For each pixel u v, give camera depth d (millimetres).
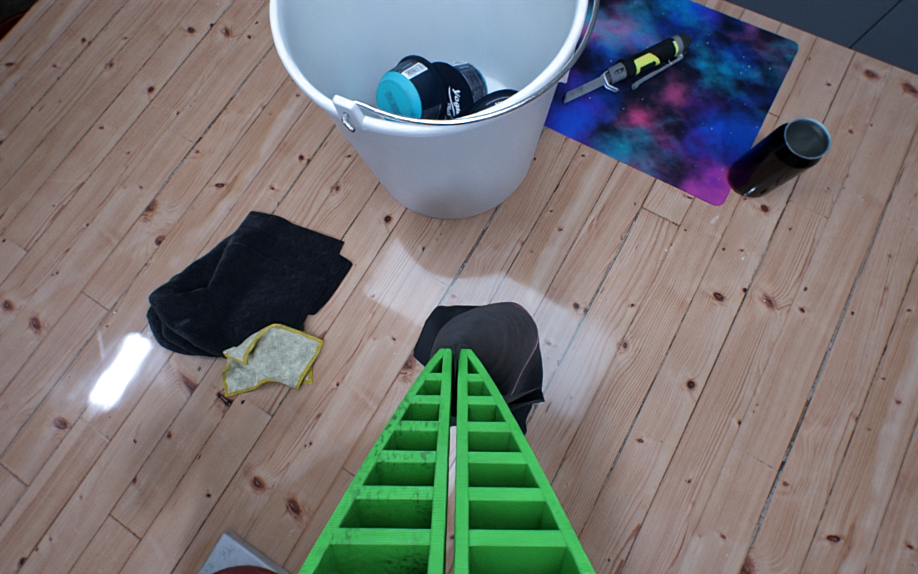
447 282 635
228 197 688
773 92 678
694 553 535
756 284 610
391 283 639
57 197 704
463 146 426
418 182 515
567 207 653
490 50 649
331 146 700
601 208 649
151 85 747
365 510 106
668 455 563
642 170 659
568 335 607
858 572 521
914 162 640
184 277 626
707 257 623
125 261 671
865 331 587
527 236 645
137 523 578
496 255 641
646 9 728
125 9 791
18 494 596
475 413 136
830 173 643
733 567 529
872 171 641
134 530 576
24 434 615
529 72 616
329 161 693
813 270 610
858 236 618
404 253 649
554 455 571
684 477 556
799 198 637
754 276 613
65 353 640
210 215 682
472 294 629
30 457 607
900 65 1244
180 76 749
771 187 597
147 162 711
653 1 731
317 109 718
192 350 604
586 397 586
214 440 599
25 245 687
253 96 731
